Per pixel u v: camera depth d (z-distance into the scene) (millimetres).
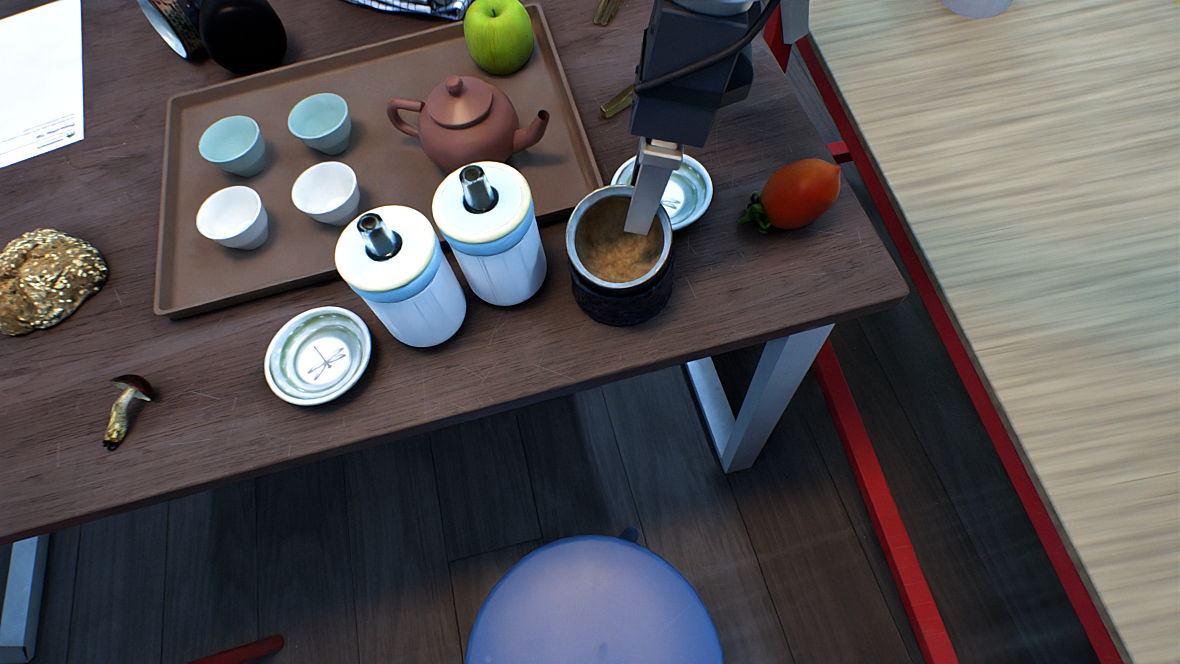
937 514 1167
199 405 589
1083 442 636
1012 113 821
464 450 1316
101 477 568
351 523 1275
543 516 1241
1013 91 837
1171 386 650
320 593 1222
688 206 617
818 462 1230
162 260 643
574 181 652
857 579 1134
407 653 1159
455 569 1215
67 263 645
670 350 563
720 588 1151
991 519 1154
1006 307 706
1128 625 564
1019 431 647
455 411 560
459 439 1328
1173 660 550
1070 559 609
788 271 585
